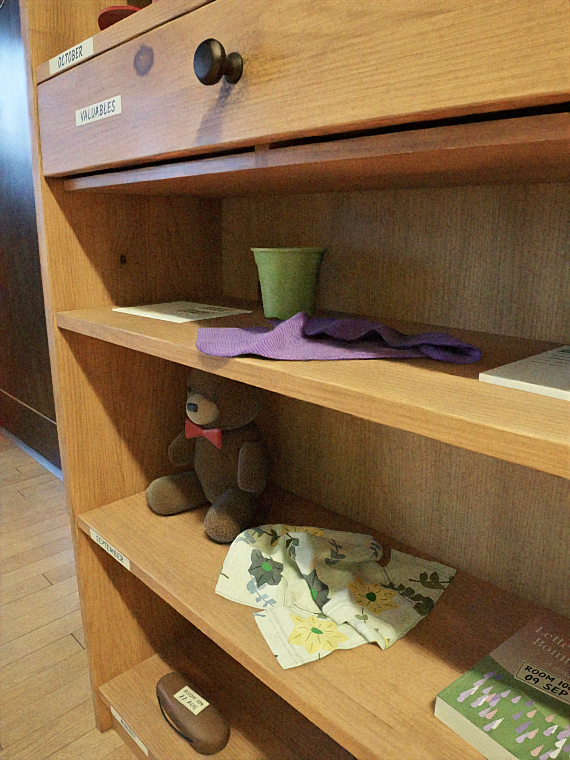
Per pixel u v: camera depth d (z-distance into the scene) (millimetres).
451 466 661
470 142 316
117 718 839
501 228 567
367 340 531
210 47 375
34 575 1331
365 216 685
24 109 1609
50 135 638
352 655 535
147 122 493
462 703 450
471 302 606
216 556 700
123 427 827
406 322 657
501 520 626
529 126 291
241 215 848
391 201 655
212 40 377
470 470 644
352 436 766
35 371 1911
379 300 693
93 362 773
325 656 534
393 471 726
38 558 1401
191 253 855
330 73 343
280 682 504
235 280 885
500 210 564
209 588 637
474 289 601
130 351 812
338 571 635
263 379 444
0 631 1137
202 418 728
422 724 457
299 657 529
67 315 695
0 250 1958
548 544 590
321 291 759
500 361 463
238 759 759
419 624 579
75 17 664
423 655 535
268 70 379
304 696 486
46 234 693
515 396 364
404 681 503
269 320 643
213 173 484
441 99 294
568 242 523
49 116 632
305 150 404
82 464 790
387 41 310
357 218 695
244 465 734
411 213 639
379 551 690
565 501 569
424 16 292
